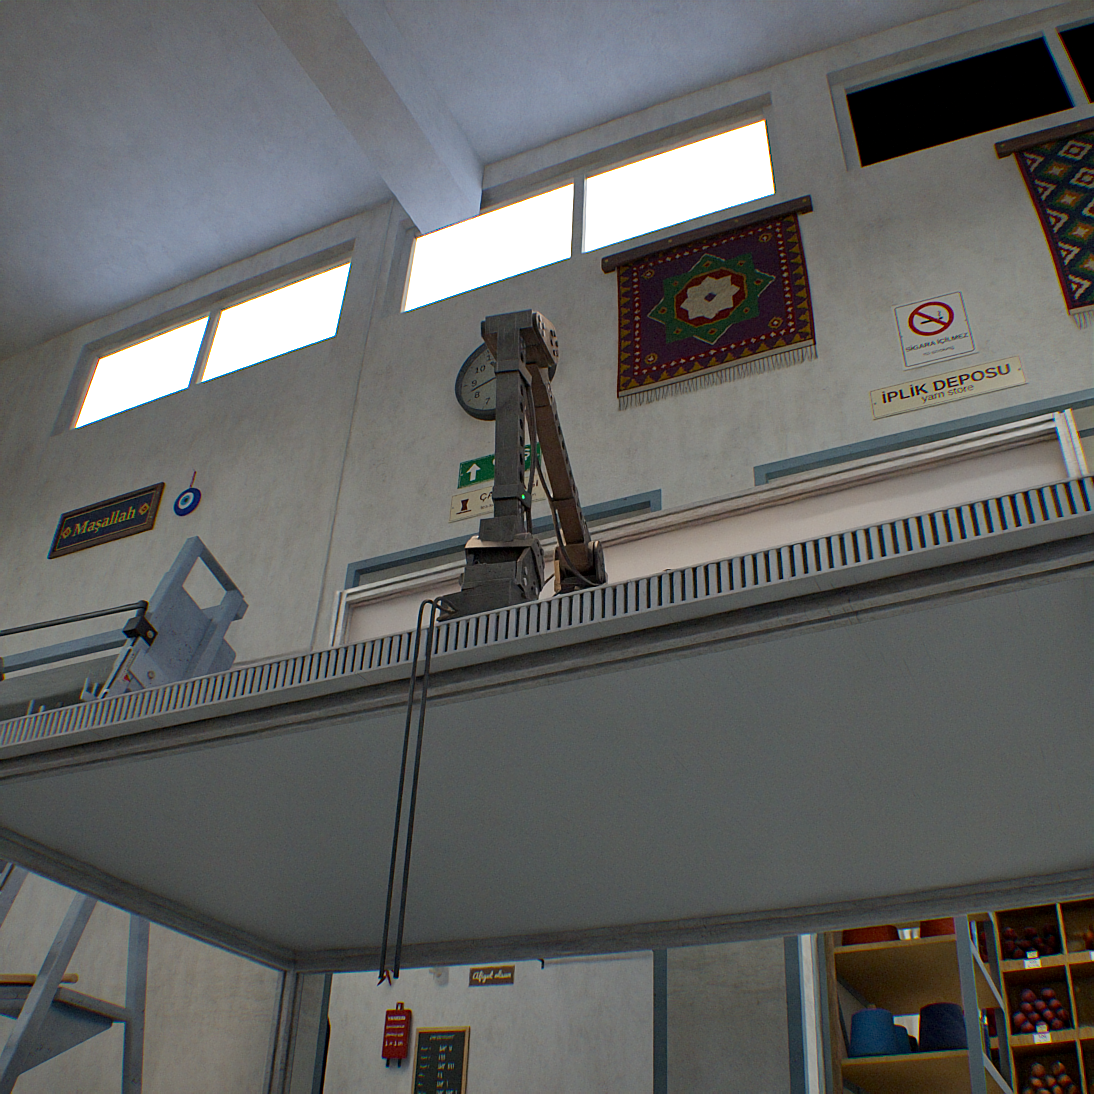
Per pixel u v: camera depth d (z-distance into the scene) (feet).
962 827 5.607
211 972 9.625
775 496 8.539
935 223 10.494
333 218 15.073
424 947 7.865
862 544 3.512
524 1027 20.748
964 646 4.057
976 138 10.845
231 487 13.053
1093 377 8.900
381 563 11.310
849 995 11.232
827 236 11.013
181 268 15.894
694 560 8.733
